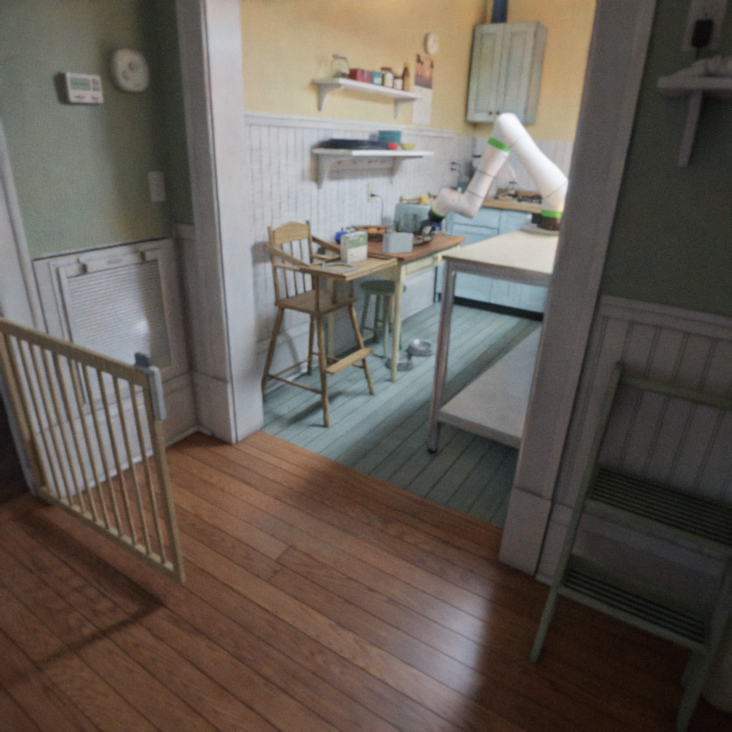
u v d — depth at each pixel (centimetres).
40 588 155.2
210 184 189.8
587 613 154.9
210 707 124.7
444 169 411.1
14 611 146.9
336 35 263.3
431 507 198.3
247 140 231.0
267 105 235.8
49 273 170.3
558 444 148.8
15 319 164.2
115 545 173.8
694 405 127.5
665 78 93.2
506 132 234.0
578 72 386.5
